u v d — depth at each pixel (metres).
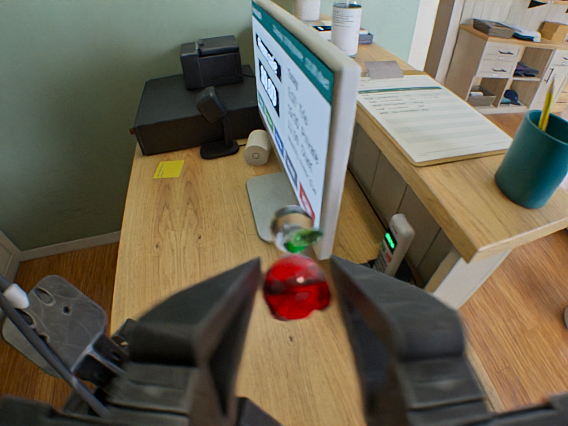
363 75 0.575
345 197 0.738
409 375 0.063
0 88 0.872
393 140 0.410
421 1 1.068
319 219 0.412
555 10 2.209
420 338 0.066
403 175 0.400
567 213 0.317
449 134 0.425
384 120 0.447
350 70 0.253
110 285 1.406
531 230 0.300
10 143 1.028
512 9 2.134
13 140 1.025
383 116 0.456
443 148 0.398
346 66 0.251
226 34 1.015
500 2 2.070
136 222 0.685
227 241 0.646
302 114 0.389
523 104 2.695
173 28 0.947
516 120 2.624
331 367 0.466
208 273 0.591
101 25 0.860
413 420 0.054
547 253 1.507
